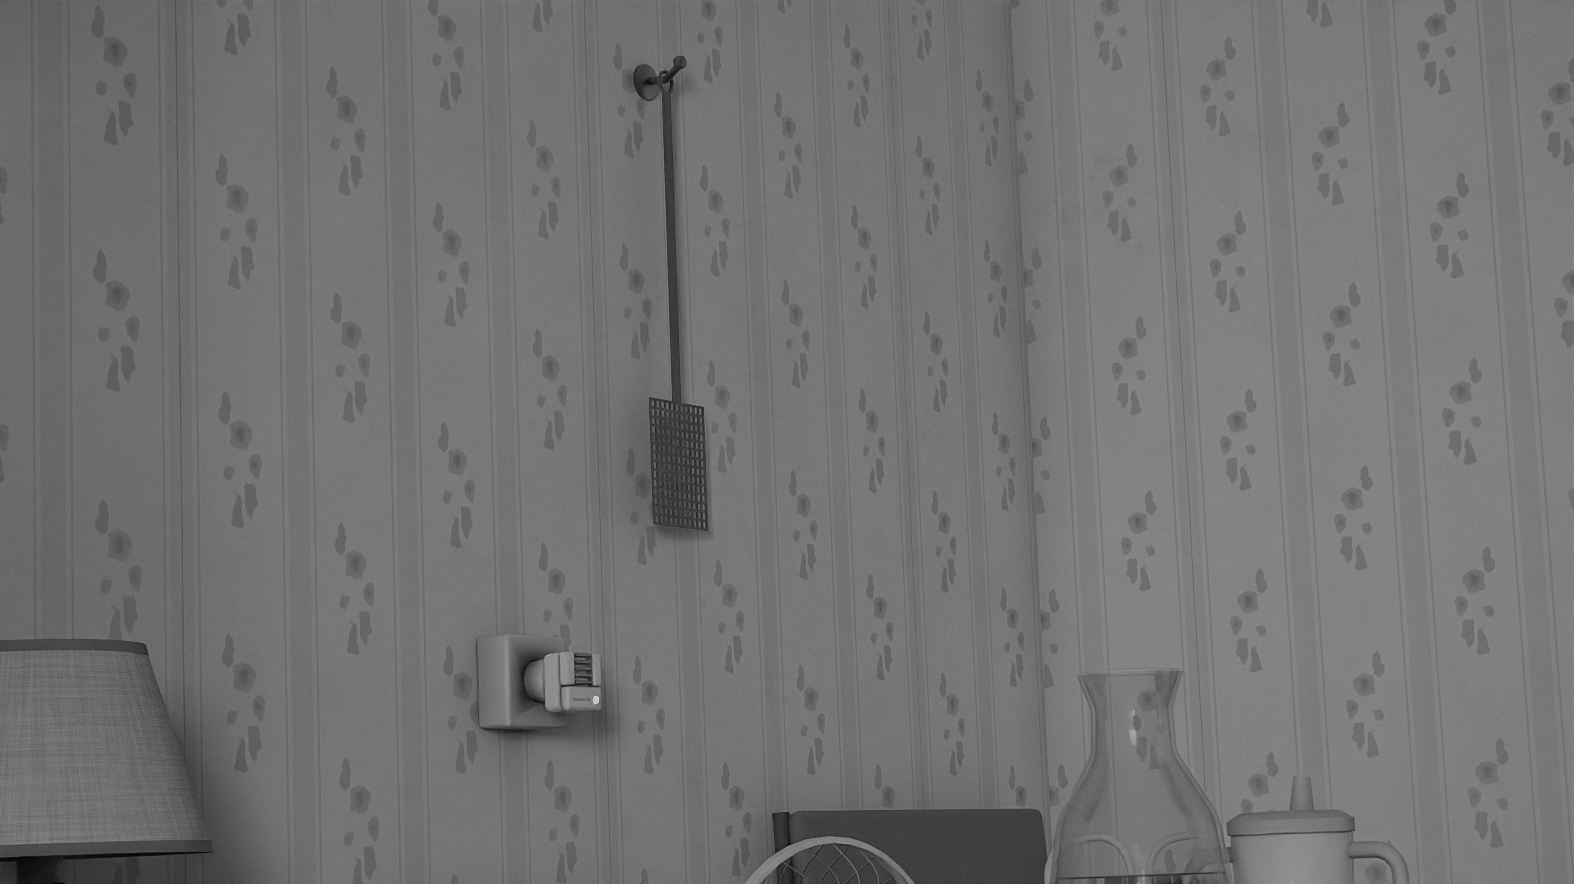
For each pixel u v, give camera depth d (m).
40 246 2.412
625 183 3.020
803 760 3.153
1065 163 3.592
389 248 2.735
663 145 3.035
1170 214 3.504
